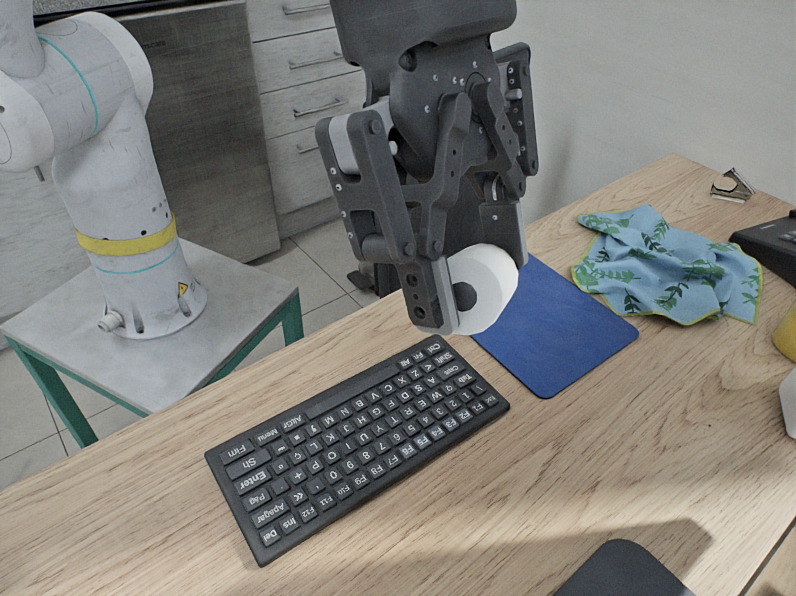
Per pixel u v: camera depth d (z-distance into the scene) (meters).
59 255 1.465
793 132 0.916
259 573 0.466
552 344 0.674
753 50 0.913
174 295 0.817
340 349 0.659
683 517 0.519
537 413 0.601
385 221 0.201
